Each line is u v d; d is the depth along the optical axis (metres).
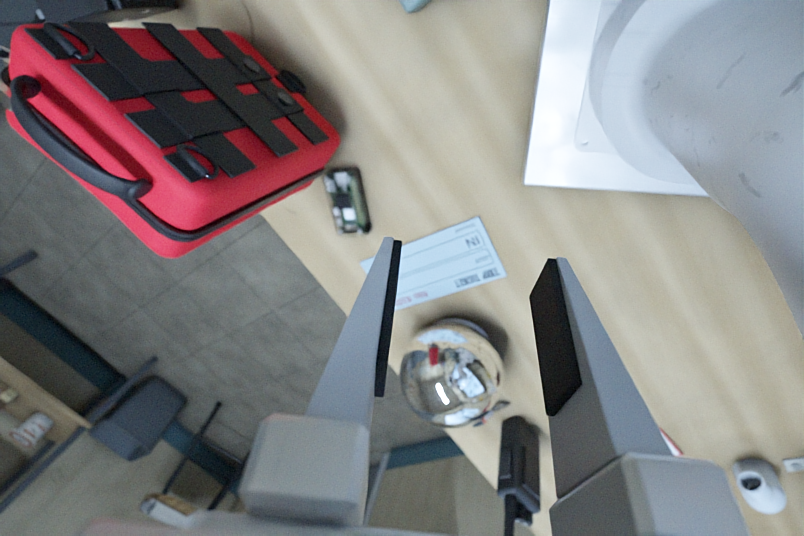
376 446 2.042
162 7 0.342
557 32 0.302
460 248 0.441
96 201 1.544
